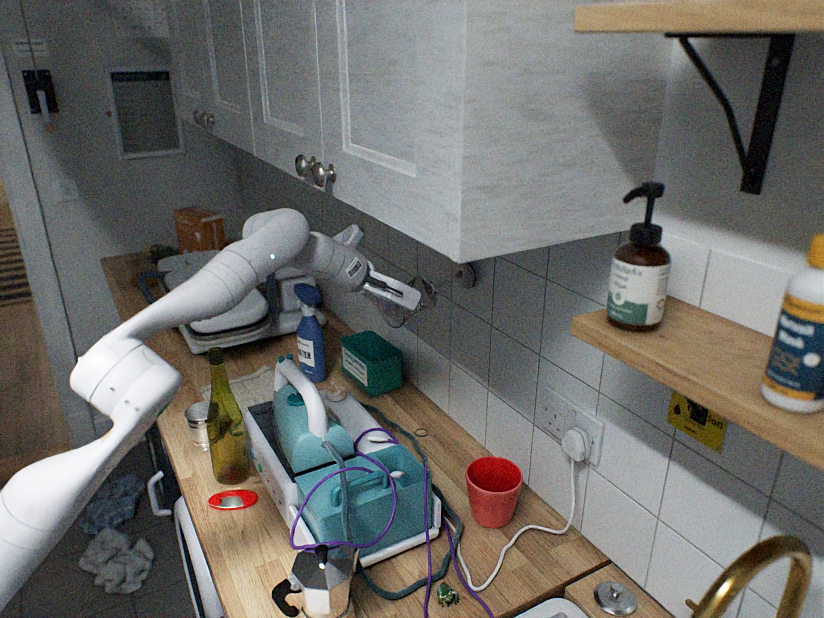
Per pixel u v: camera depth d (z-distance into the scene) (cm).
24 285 482.3
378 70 86.0
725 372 68.2
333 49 95.1
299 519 107.7
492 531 117.5
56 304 257.5
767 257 75.9
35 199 240.8
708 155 80.0
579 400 109.8
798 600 73.6
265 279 191.3
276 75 121.9
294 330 192.7
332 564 92.5
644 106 82.4
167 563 229.7
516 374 124.7
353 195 99.3
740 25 50.9
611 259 96.7
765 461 80.6
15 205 239.1
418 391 163.4
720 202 79.8
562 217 82.1
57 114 236.7
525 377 122.3
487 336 131.1
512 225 78.5
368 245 173.9
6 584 77.8
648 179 87.6
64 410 282.5
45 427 309.3
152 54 245.2
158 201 265.0
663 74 82.1
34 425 310.9
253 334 171.7
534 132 75.2
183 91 196.1
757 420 61.4
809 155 69.4
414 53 77.2
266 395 161.0
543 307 113.3
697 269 83.8
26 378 353.2
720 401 64.6
